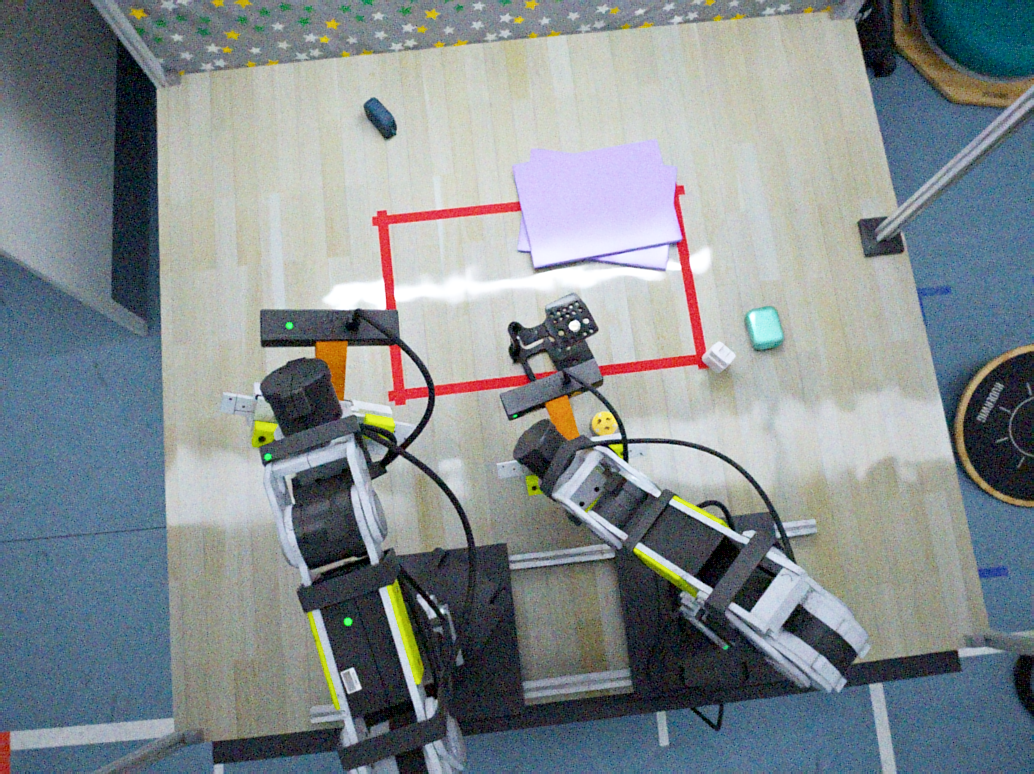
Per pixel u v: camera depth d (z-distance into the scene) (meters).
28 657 1.844
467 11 1.237
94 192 1.772
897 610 1.141
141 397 1.969
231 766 1.800
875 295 1.235
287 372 0.719
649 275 1.240
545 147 1.282
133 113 2.005
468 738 1.816
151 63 1.237
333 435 0.678
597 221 1.237
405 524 1.162
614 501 0.879
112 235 1.842
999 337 2.012
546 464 0.938
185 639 1.128
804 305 1.231
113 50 1.919
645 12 1.288
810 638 0.711
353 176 1.270
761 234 1.254
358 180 1.269
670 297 1.233
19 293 2.021
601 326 1.223
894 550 1.158
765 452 1.186
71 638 1.854
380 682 0.658
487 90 1.302
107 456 1.940
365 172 1.271
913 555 1.157
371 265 1.240
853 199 1.267
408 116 1.291
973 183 2.097
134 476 1.930
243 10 1.175
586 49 1.318
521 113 1.294
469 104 1.296
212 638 1.128
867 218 1.248
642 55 1.316
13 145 1.471
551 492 0.921
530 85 1.304
